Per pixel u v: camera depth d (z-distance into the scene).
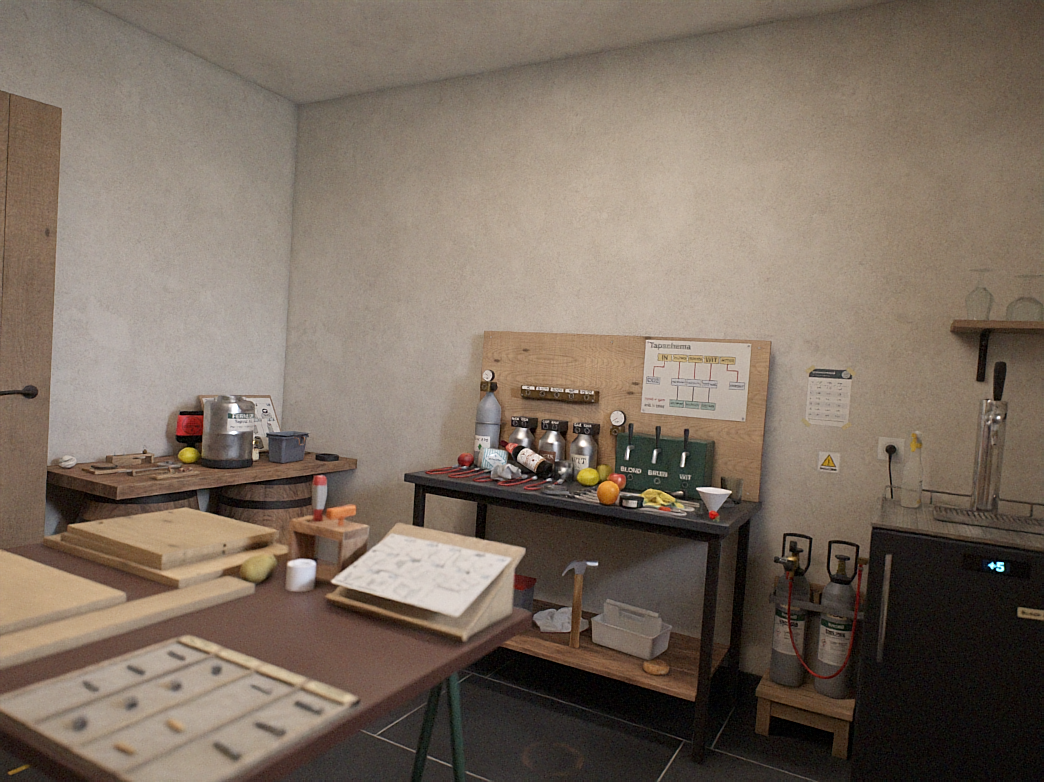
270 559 1.513
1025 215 2.331
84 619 1.177
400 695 1.045
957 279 2.424
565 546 3.143
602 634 2.665
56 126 2.662
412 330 3.554
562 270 3.150
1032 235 2.322
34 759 0.832
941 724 1.914
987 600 1.863
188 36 3.171
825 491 2.627
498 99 3.310
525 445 3.057
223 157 3.544
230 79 3.546
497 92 3.313
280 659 1.114
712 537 2.270
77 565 1.515
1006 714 1.843
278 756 0.844
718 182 2.817
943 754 1.911
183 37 3.184
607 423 2.977
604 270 3.053
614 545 3.031
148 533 1.609
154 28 3.114
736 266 2.783
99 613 1.207
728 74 2.797
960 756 1.892
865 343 2.562
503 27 2.894
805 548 2.660
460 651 1.192
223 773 0.785
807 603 2.519
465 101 3.400
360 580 1.353
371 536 3.684
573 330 3.124
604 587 3.053
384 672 1.092
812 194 2.648
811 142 2.650
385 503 3.639
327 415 3.833
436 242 3.482
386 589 1.316
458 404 3.420
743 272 2.770
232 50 3.287
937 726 1.918
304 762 0.879
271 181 3.816
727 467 2.736
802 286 2.665
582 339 3.032
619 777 2.186
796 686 2.564
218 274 3.571
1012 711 1.837
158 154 3.244
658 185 2.936
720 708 2.697
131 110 3.119
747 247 2.762
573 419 3.053
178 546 1.520
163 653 1.098
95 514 2.793
